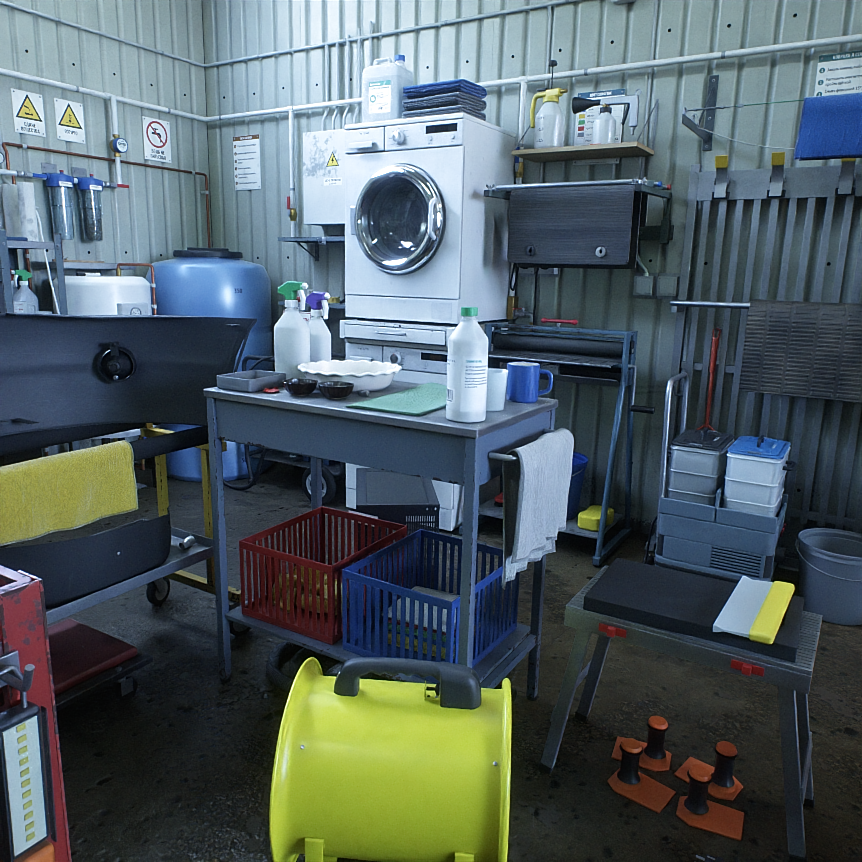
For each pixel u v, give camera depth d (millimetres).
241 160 4226
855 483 2859
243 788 1658
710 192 2880
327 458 1727
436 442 1556
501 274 3354
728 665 1444
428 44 3482
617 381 2891
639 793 1662
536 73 3233
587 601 1585
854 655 2304
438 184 2994
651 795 1657
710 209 2958
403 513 2292
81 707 1946
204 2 4166
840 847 1526
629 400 3043
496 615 1860
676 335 3047
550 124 3013
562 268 3341
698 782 1574
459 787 1224
